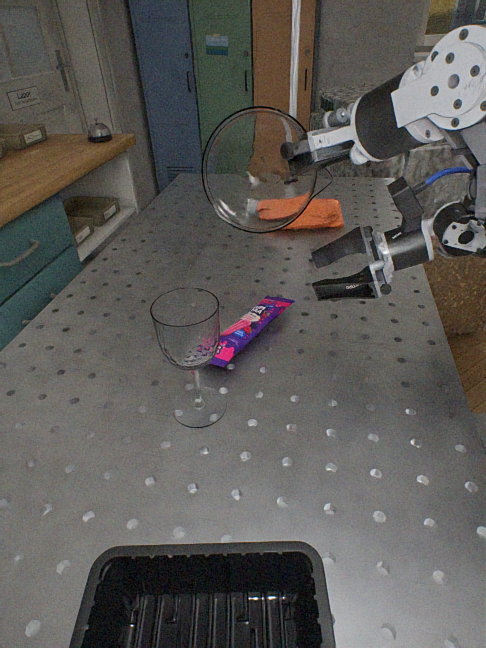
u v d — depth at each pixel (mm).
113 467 479
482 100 249
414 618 350
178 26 2622
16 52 2074
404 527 412
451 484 448
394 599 362
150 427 525
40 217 1093
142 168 3073
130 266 875
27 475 475
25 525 427
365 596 364
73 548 407
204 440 506
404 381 576
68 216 1521
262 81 2716
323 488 449
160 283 814
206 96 2834
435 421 517
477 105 253
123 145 1453
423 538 403
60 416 545
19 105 2095
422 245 522
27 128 1505
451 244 518
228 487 454
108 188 1653
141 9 2605
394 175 1344
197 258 894
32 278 1090
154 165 3277
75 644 299
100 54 2379
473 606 355
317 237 958
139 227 1041
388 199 1138
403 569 381
